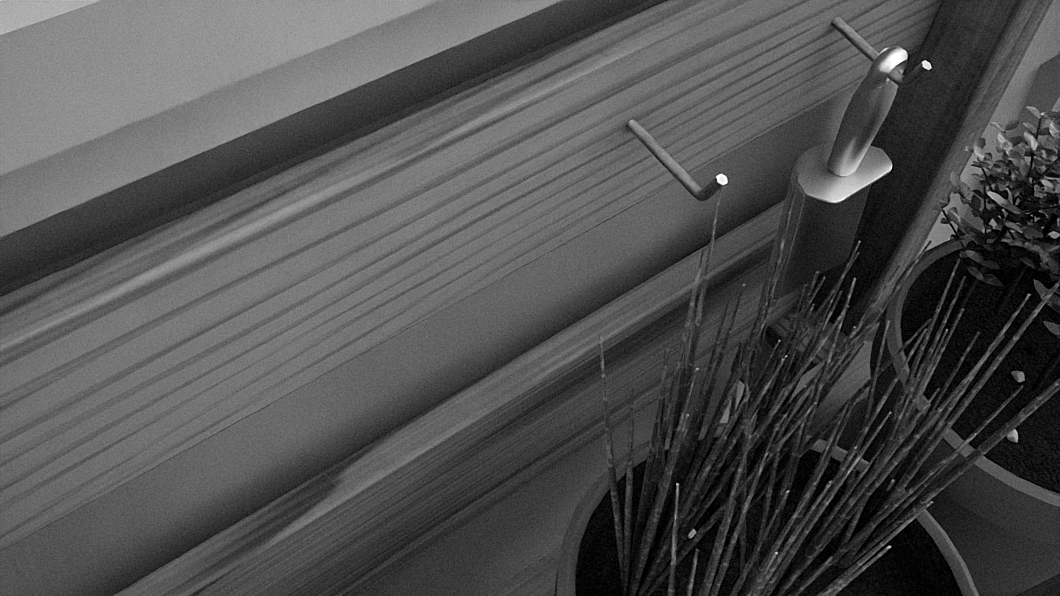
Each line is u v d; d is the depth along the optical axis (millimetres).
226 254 393
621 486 519
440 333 613
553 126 470
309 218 409
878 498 496
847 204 650
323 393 578
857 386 752
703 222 727
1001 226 580
